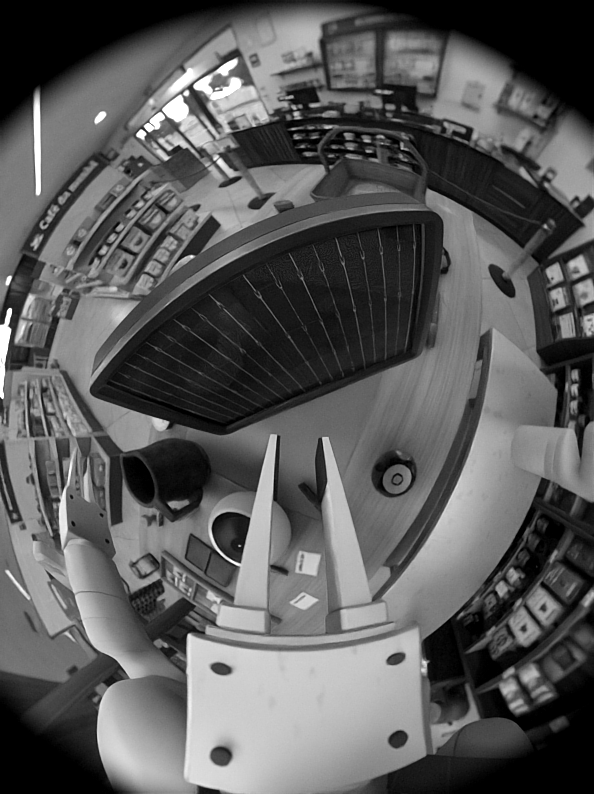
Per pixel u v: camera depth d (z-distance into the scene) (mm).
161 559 524
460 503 347
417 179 266
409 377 401
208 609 507
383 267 163
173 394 259
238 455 479
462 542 338
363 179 384
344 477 430
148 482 409
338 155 934
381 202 98
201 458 459
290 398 383
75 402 1780
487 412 335
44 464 903
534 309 816
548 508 442
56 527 844
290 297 180
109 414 1816
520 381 304
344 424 430
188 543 517
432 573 352
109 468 1559
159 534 552
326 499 113
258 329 208
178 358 204
